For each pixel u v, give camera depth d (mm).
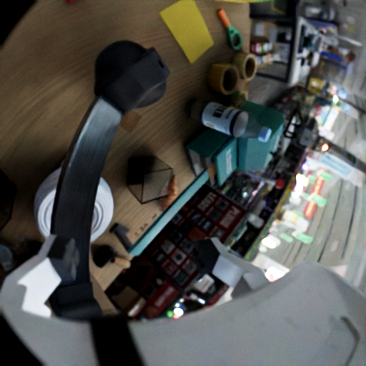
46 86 82
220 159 401
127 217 356
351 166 4606
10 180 71
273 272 5613
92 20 75
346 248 4070
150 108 269
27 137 86
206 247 79
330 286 51
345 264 3518
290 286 51
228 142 404
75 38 76
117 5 83
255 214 1857
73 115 145
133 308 867
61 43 63
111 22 100
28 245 107
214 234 1638
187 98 336
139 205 380
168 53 220
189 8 170
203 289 1543
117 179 283
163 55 216
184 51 243
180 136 391
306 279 56
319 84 5665
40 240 136
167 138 356
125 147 266
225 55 340
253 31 1104
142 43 167
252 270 68
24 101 61
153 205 433
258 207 1909
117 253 341
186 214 1801
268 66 2190
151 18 142
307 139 2824
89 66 124
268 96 2899
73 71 107
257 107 502
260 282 60
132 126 256
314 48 972
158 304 1174
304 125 2831
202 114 321
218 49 308
